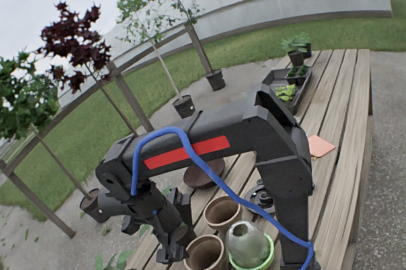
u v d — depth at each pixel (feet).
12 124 5.373
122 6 6.796
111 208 1.344
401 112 6.374
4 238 13.173
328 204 2.285
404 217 4.372
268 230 2.365
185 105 10.601
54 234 9.610
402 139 5.677
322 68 4.384
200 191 3.124
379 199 4.895
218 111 0.889
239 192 2.878
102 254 7.263
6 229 14.135
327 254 1.974
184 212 1.780
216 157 0.947
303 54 4.997
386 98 7.103
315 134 3.032
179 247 1.523
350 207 2.164
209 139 0.887
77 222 9.290
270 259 1.952
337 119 3.080
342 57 4.538
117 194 1.186
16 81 4.562
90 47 5.943
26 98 4.524
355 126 2.857
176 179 8.251
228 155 0.931
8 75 4.542
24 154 6.454
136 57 9.319
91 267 7.078
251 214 2.572
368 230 4.574
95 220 8.360
